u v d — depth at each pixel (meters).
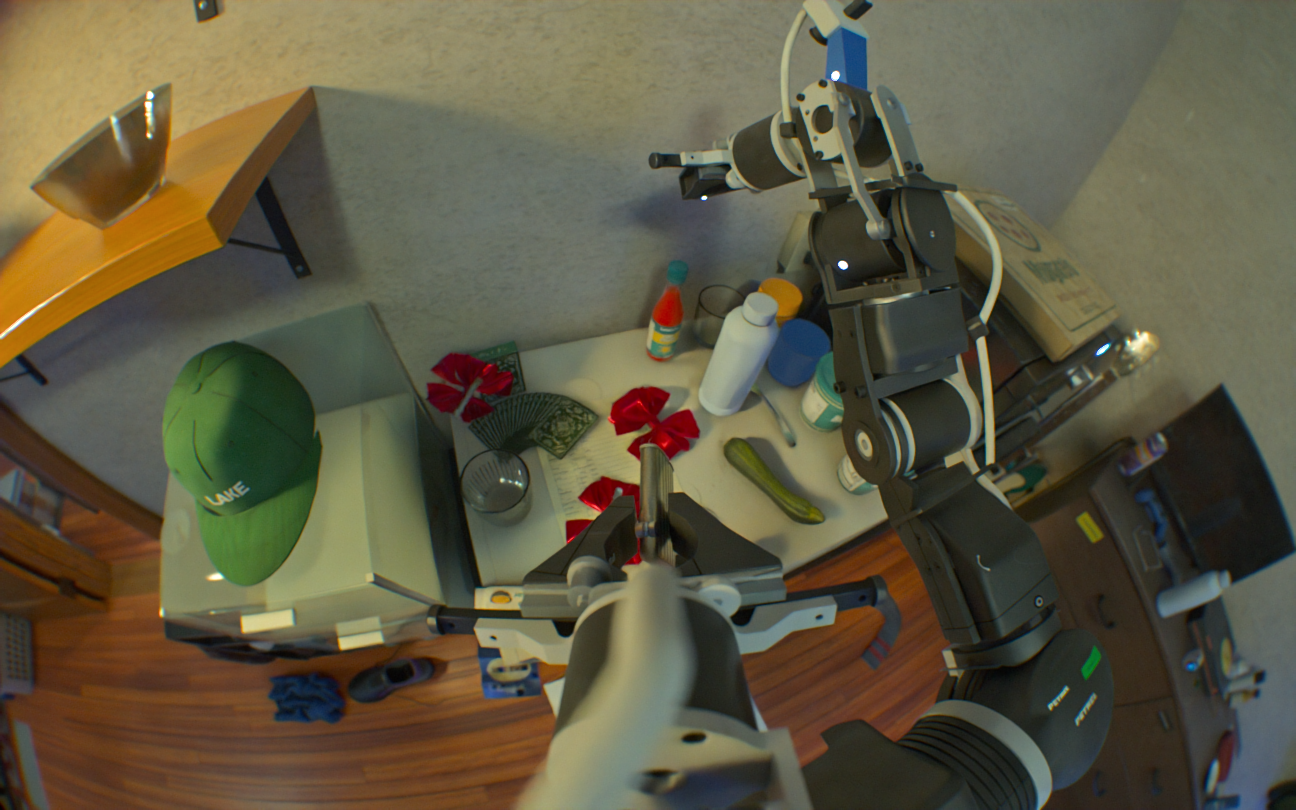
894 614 1.284
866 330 0.243
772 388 0.701
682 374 0.692
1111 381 0.860
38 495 0.537
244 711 0.756
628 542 0.212
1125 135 0.670
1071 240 0.977
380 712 0.906
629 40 0.362
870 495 0.609
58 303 0.099
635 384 0.668
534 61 0.350
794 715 1.077
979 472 0.239
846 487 0.597
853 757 0.170
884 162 0.249
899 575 1.381
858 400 0.264
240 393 0.277
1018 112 0.581
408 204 0.427
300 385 0.375
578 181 0.495
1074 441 1.114
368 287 0.491
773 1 0.355
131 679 0.606
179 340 0.383
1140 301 0.803
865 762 0.158
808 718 1.073
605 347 0.702
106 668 0.563
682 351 0.720
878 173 0.643
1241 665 0.349
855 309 0.241
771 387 0.702
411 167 0.392
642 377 0.678
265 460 0.291
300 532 0.297
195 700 0.698
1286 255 0.299
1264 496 0.381
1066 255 0.578
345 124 0.318
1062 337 0.412
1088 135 0.682
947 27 0.409
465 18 0.285
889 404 0.255
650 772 0.089
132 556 0.871
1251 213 0.375
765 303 0.500
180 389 0.256
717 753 0.080
